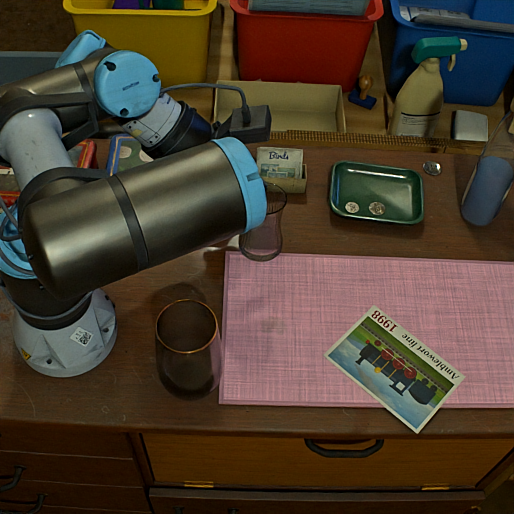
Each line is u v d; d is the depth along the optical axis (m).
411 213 0.978
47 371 0.804
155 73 0.640
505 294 0.908
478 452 0.949
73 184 0.505
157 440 0.911
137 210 0.479
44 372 0.809
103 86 0.623
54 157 0.544
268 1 1.253
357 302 0.891
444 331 0.872
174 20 1.289
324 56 1.376
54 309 0.727
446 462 0.982
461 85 1.417
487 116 1.453
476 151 1.278
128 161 0.947
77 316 0.763
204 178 0.496
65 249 0.463
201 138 0.782
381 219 0.951
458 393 0.823
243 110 0.754
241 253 0.927
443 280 0.917
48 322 0.744
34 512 1.058
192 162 0.501
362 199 0.989
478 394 0.823
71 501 1.105
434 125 1.342
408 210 0.982
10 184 0.915
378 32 1.582
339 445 0.918
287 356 0.842
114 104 0.633
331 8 1.270
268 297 0.889
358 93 1.444
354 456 0.836
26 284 0.681
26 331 0.772
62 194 0.486
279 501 1.070
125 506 1.116
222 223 0.507
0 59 1.643
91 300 0.784
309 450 0.934
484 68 1.372
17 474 0.951
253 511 1.122
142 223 0.480
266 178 0.971
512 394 0.824
